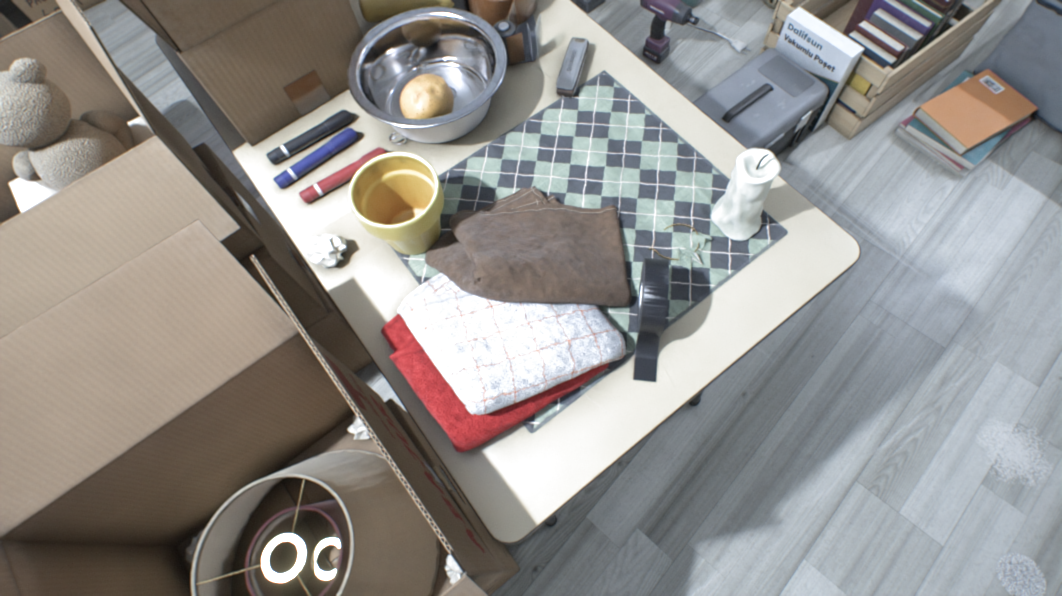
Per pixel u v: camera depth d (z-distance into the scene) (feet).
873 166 5.308
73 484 2.264
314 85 2.678
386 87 2.751
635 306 2.260
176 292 2.188
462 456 2.058
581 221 2.377
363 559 2.517
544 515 1.962
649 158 2.551
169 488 2.701
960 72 5.704
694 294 2.268
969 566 3.942
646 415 2.085
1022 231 4.956
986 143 5.161
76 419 2.180
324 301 3.926
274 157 2.610
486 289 1.996
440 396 2.011
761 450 4.319
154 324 2.191
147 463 2.458
